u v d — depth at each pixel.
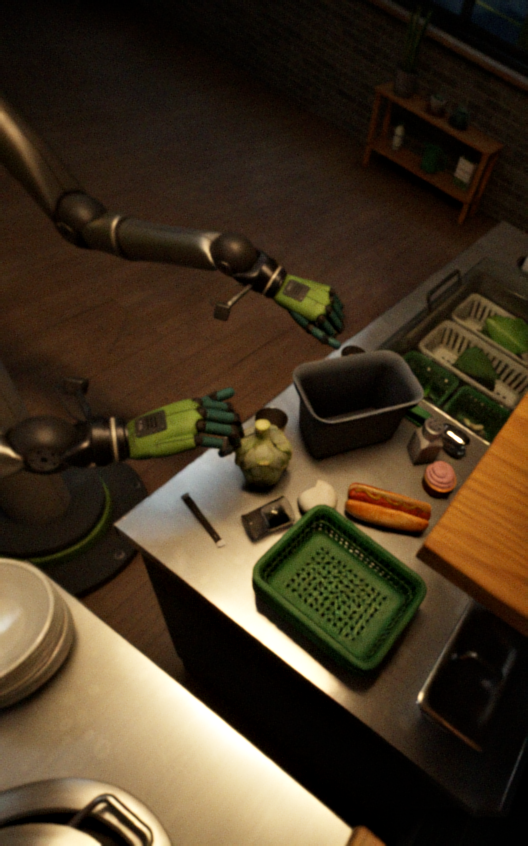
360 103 3.487
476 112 3.136
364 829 0.290
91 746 0.582
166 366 1.985
